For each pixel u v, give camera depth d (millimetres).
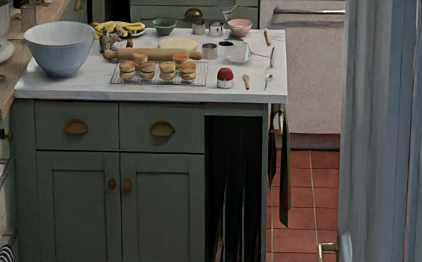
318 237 5403
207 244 4659
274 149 4700
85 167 4350
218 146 4848
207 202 4610
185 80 4278
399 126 1954
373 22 2277
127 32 4809
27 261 4478
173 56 4378
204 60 4544
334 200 5763
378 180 2062
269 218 5582
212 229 4959
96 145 4322
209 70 4437
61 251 4466
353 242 2526
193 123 4274
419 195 1869
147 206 4390
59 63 4277
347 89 2732
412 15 1898
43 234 4441
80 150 4346
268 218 5582
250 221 4938
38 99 4304
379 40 2216
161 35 4834
